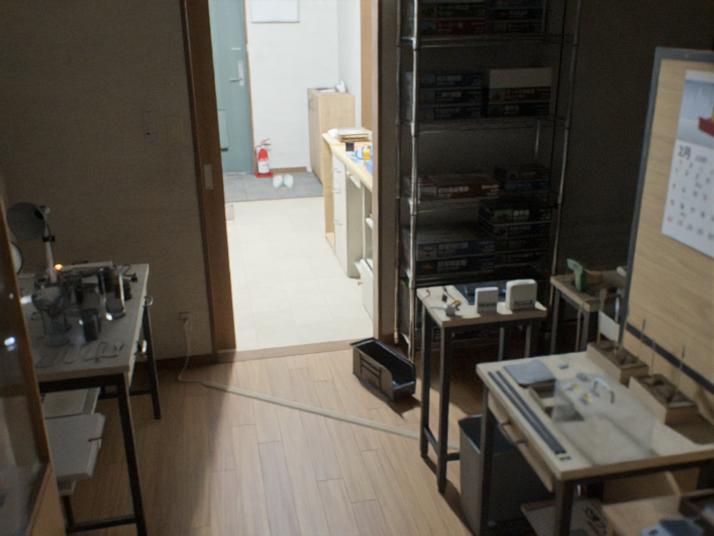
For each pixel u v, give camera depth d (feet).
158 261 11.061
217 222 11.468
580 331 12.854
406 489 8.727
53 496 6.888
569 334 12.742
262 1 22.944
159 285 11.197
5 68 9.699
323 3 23.671
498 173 11.252
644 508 4.716
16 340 6.416
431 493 8.652
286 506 8.459
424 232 11.305
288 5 23.153
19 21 9.544
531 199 11.580
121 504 8.537
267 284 15.191
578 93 11.686
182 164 10.633
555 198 12.257
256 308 13.992
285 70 24.143
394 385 11.041
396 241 11.666
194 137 10.508
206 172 11.202
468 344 12.410
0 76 9.719
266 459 9.335
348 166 13.987
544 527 7.008
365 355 10.961
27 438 6.762
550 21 11.091
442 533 8.001
